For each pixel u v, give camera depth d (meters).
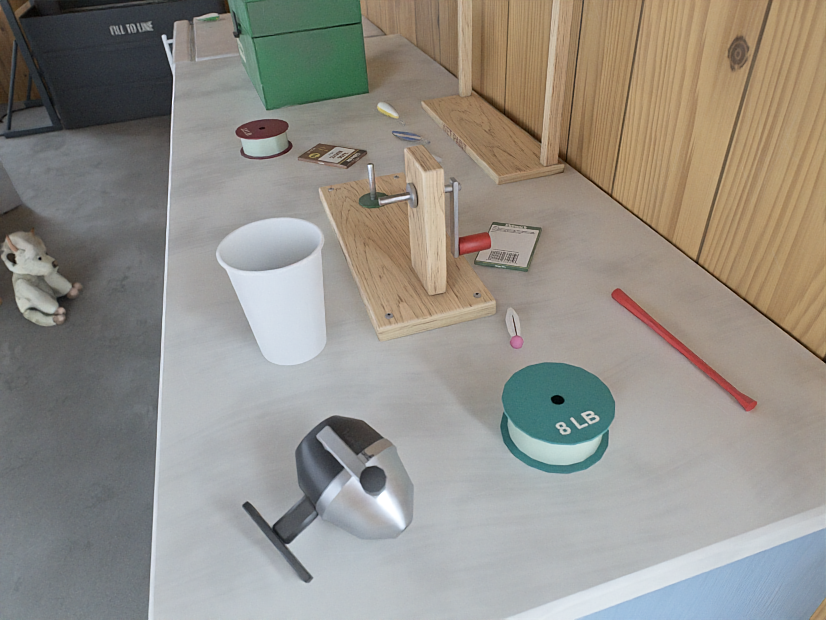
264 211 0.786
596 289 0.611
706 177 0.603
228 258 0.513
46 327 2.075
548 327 0.567
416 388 0.513
